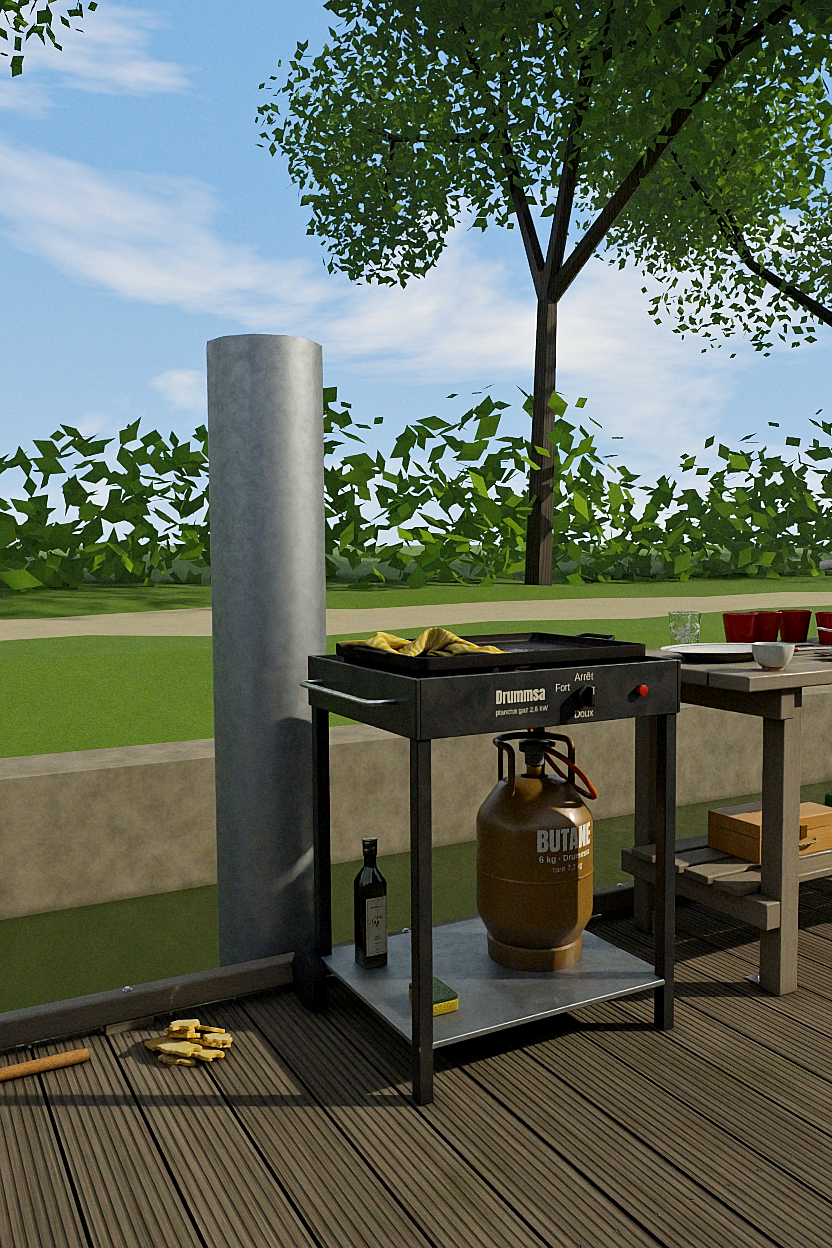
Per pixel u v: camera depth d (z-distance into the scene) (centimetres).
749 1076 187.8
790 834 220.2
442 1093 182.7
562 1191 154.2
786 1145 165.8
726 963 239.9
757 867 238.7
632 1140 167.5
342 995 223.9
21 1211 150.4
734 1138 168.7
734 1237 143.5
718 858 245.5
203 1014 215.1
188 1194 154.2
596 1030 206.5
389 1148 165.8
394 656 188.2
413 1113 176.2
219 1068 192.2
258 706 227.6
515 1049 198.8
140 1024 209.0
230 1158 163.3
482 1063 193.4
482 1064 193.0
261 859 229.9
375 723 187.4
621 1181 156.6
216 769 235.7
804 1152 163.8
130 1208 150.9
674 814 204.0
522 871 205.6
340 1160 162.6
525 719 184.2
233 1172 159.6
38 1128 172.4
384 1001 195.9
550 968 209.2
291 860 231.5
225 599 229.1
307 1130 171.2
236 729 229.6
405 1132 170.4
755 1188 154.6
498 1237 143.9
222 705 232.3
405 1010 191.9
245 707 228.6
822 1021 209.7
